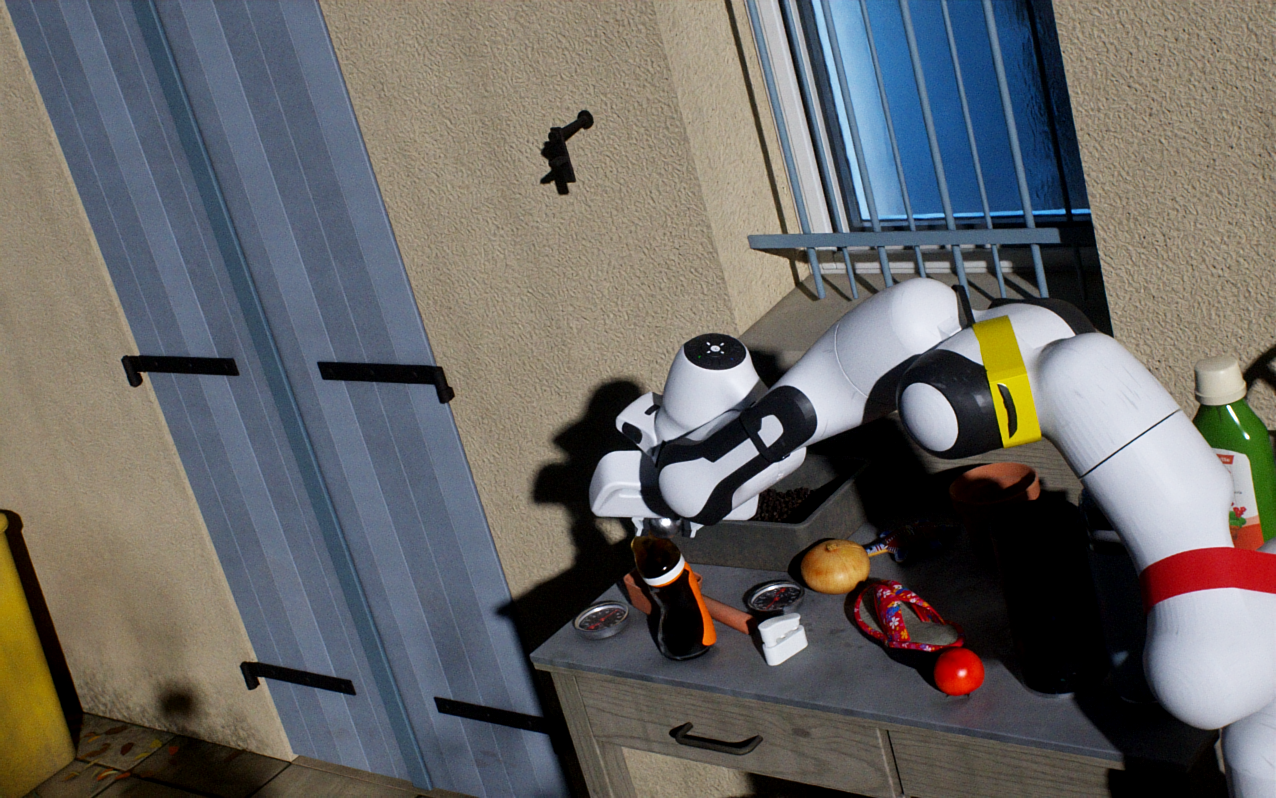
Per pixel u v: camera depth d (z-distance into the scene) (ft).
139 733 14.999
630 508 7.556
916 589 8.099
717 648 8.085
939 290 6.111
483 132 9.880
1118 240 7.926
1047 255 8.933
